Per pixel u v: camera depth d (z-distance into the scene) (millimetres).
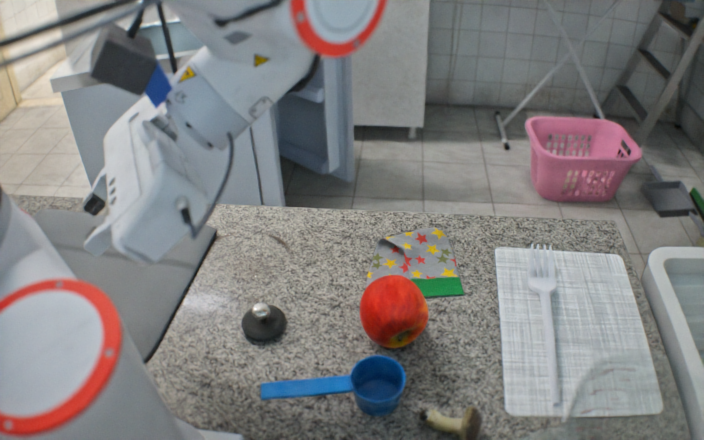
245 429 452
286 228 685
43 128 2823
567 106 2852
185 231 382
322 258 639
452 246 655
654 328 533
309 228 685
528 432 444
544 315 547
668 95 2188
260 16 261
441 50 2724
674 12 2227
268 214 709
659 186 2243
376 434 450
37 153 2580
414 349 528
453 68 2782
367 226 688
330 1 266
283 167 2403
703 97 2482
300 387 453
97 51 350
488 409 467
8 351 241
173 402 471
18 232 316
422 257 634
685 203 2157
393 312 484
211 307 574
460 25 2475
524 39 2636
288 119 2288
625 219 2077
